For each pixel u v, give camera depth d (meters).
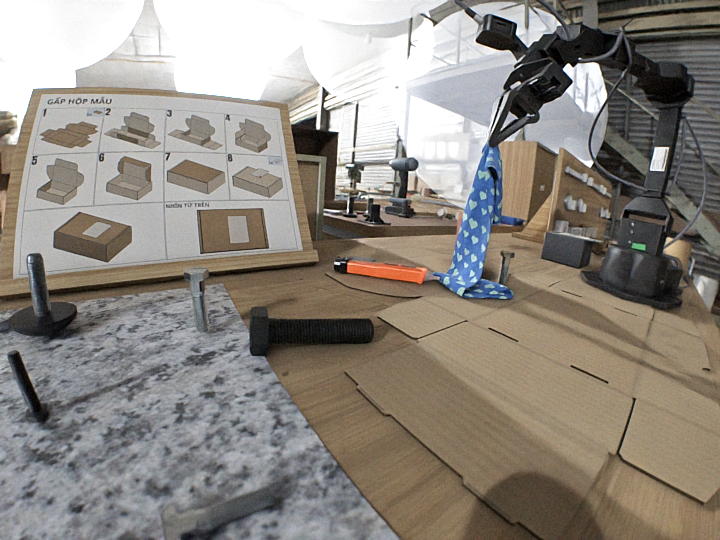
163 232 0.357
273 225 0.455
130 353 0.190
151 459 0.111
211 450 0.126
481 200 0.385
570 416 0.159
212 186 0.412
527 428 0.152
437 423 0.159
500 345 0.254
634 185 0.442
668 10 1.885
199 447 0.126
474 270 0.405
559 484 0.112
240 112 0.468
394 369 0.212
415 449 0.143
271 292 0.351
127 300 0.278
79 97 0.310
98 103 0.328
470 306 0.346
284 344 0.239
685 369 0.199
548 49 0.289
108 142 0.331
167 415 0.142
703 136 2.104
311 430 0.150
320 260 0.518
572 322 0.311
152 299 0.290
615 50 0.266
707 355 0.225
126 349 0.194
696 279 2.132
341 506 0.107
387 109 6.545
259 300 0.323
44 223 0.264
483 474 0.123
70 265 0.277
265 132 0.488
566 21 2.906
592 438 0.139
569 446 0.135
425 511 0.107
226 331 0.246
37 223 0.259
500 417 0.163
